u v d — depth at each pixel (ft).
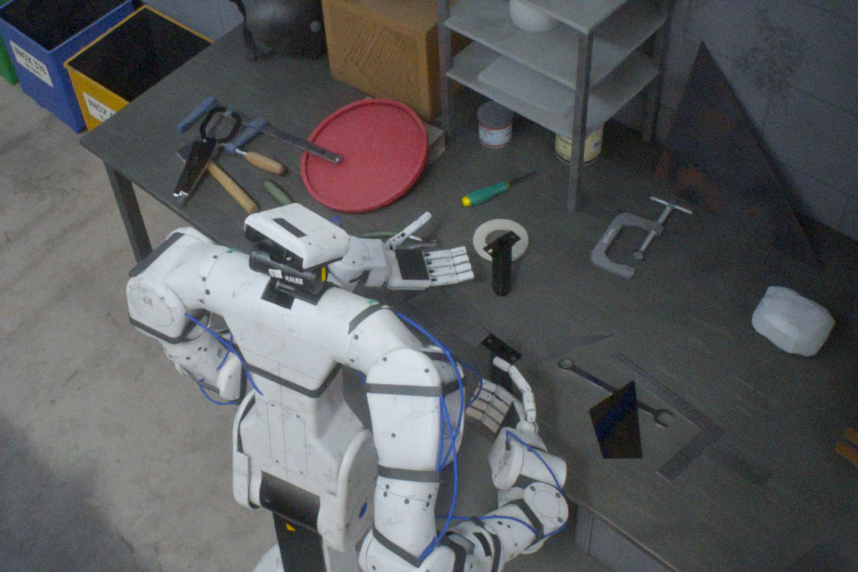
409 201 8.983
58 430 11.667
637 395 7.636
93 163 14.047
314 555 7.233
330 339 5.793
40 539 10.918
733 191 8.327
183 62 13.753
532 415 6.861
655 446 7.386
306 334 5.858
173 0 13.502
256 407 6.514
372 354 5.689
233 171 9.449
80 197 13.711
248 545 10.588
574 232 8.569
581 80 7.766
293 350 5.982
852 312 7.812
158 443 11.409
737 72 8.101
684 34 8.246
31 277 13.017
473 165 9.130
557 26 8.228
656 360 7.784
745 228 8.348
